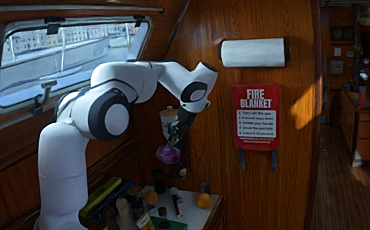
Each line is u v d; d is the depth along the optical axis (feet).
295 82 3.509
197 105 3.363
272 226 4.222
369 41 18.967
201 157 4.362
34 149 2.424
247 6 3.473
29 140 2.298
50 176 1.794
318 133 3.532
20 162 2.625
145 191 4.756
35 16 1.668
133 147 4.478
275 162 3.822
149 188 4.844
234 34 3.644
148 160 4.781
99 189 4.518
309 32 3.266
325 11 13.025
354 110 9.483
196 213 4.019
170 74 3.094
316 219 7.414
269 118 3.612
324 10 13.031
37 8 1.601
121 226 3.845
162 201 4.414
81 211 4.016
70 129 1.895
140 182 4.789
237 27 3.602
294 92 3.549
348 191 8.408
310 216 3.888
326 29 13.264
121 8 2.452
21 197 2.607
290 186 3.923
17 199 2.557
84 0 2.013
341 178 9.248
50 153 1.792
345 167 9.925
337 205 7.831
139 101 2.476
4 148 2.029
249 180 4.154
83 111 1.934
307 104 3.522
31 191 2.735
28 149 2.345
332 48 13.407
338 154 11.037
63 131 1.846
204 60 3.907
